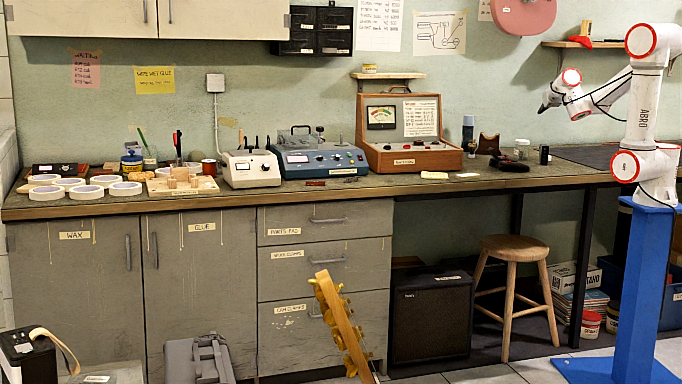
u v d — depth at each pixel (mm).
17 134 2585
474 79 3148
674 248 3473
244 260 2390
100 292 2255
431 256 3304
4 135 2429
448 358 2823
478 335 3081
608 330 3150
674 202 2438
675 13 3418
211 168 2501
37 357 687
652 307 2553
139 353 2349
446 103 3132
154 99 2712
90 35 2296
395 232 3208
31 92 2566
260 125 2875
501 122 3249
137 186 2272
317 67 2895
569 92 2605
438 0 2998
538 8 3012
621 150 2366
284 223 2405
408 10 2965
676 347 3036
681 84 3537
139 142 2734
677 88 3535
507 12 2968
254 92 2834
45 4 2232
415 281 2733
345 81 2950
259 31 2472
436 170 2689
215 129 2810
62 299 2221
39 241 2155
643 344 2588
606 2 3275
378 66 2982
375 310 2611
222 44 2746
